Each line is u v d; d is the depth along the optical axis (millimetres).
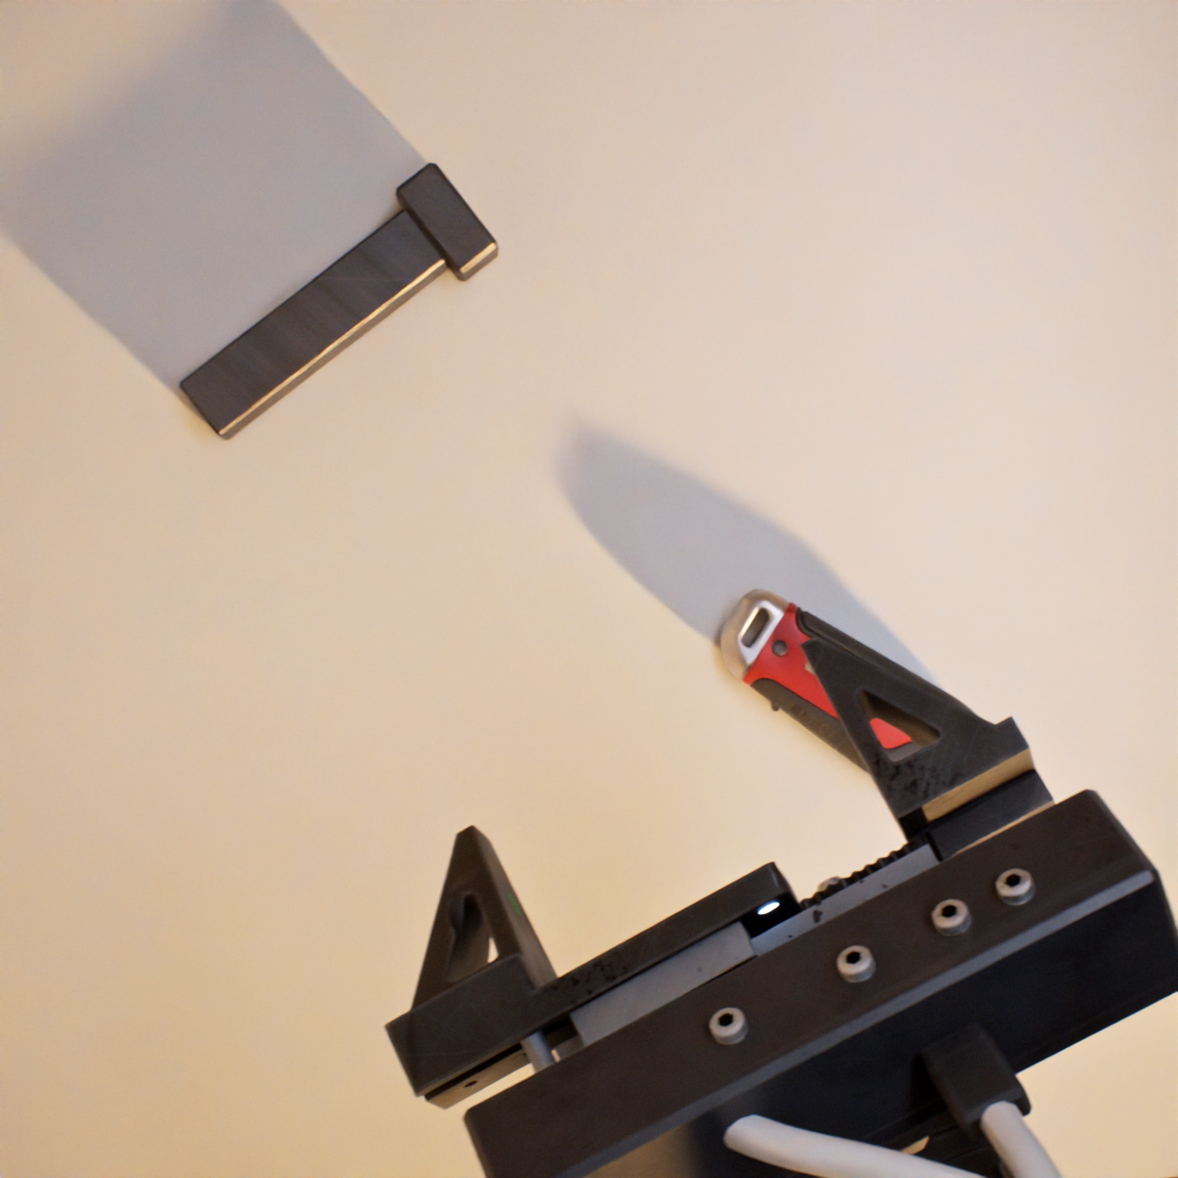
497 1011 572
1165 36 887
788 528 880
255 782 877
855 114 887
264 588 880
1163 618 878
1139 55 887
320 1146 871
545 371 883
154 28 889
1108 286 883
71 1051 873
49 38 889
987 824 607
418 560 880
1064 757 876
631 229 885
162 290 885
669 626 879
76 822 876
